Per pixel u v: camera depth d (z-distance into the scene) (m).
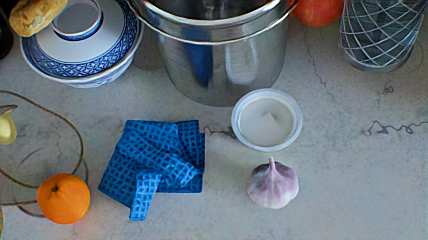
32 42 0.711
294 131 0.681
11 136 0.686
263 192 0.643
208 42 0.585
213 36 0.599
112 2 0.722
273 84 0.749
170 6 0.758
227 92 0.705
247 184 0.663
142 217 0.667
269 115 0.693
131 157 0.695
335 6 0.735
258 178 0.651
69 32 0.695
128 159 0.693
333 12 0.740
